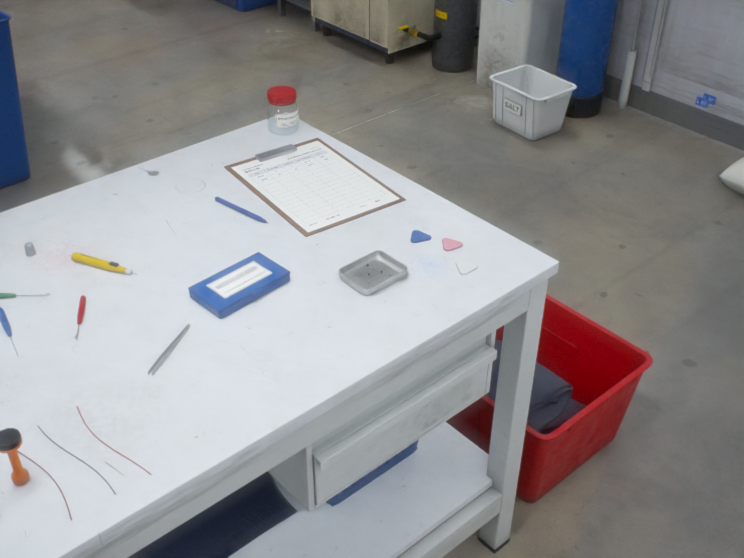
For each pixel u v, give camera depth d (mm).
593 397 2294
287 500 1824
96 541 1078
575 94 3739
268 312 1429
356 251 1573
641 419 2329
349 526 1772
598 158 3502
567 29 3627
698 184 3341
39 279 1497
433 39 4078
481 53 3971
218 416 1237
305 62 4271
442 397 1510
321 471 1361
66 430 1213
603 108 3877
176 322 1406
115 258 1550
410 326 1403
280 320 1413
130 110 3824
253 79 4102
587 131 3694
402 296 1467
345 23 4320
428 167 3432
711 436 2281
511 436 1766
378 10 4100
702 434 2287
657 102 3783
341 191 1736
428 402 1454
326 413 1301
